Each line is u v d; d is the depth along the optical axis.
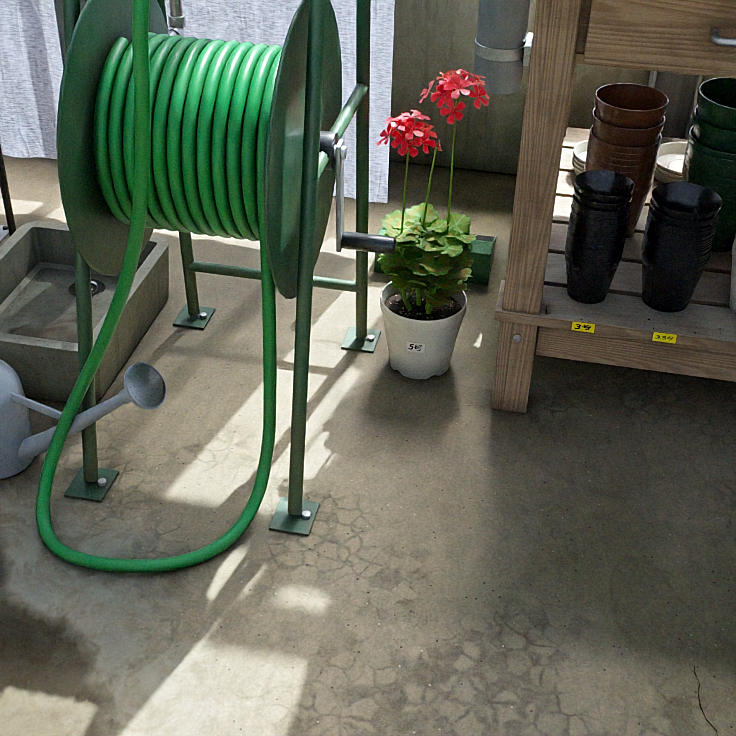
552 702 1.385
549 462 1.761
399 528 1.630
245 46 1.464
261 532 1.617
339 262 2.255
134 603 1.500
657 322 1.734
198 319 2.062
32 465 1.725
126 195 1.473
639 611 1.511
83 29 1.382
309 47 1.362
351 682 1.402
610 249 1.703
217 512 1.649
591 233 1.686
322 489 1.696
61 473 1.711
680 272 1.698
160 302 2.076
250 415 1.840
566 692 1.398
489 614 1.500
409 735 1.341
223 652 1.436
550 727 1.355
